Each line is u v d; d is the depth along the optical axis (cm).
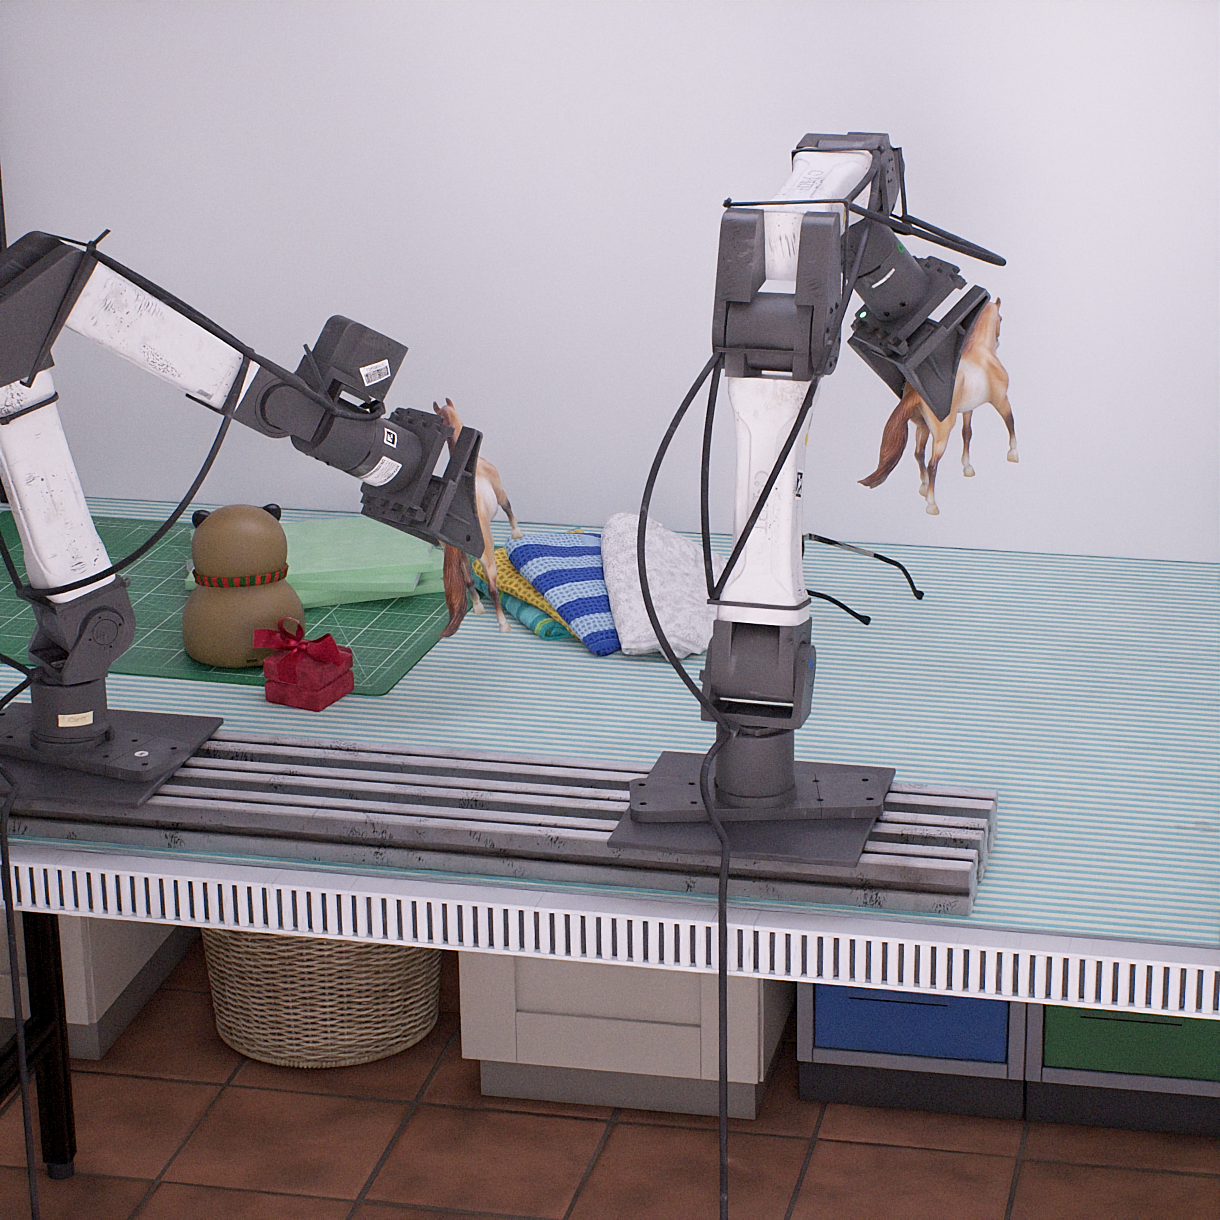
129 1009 418.7
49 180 342.7
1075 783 270.8
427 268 335.9
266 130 335.0
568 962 385.4
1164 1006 240.1
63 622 261.6
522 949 251.2
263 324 342.4
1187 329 318.9
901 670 297.7
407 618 313.0
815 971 245.5
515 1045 389.8
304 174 335.7
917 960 243.4
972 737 281.3
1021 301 322.0
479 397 339.2
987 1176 377.7
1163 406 322.1
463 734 283.8
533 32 324.8
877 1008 388.6
